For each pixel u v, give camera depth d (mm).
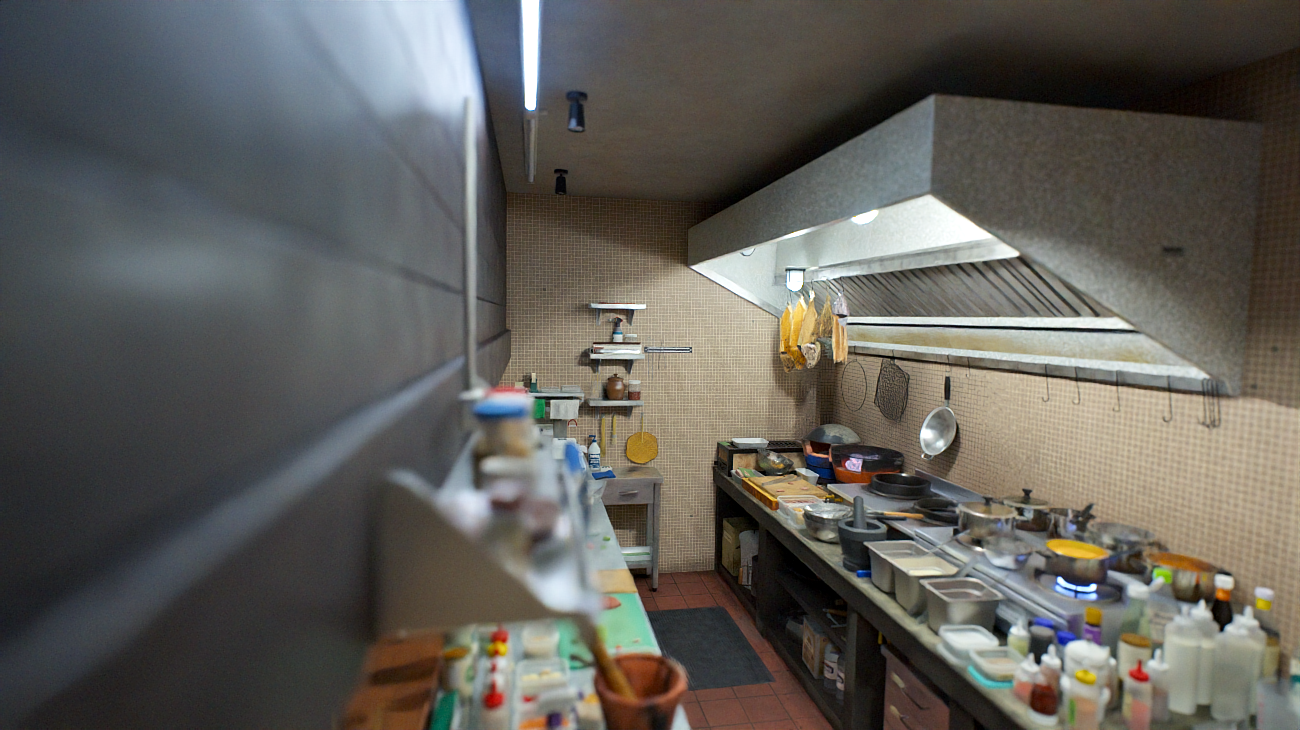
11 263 208
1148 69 2093
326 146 526
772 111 2583
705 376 4723
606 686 1361
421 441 811
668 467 4723
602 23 1834
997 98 2388
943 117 1805
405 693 1570
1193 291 1997
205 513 314
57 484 228
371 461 556
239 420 371
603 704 1321
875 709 2779
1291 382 1921
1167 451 2294
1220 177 1984
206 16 331
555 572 693
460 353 1540
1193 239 1983
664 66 2140
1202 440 2174
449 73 1309
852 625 2768
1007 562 2323
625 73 2208
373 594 565
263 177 403
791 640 3620
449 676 1565
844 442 4198
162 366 293
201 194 327
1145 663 1915
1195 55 1979
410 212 894
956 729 2092
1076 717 1710
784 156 3291
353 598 501
